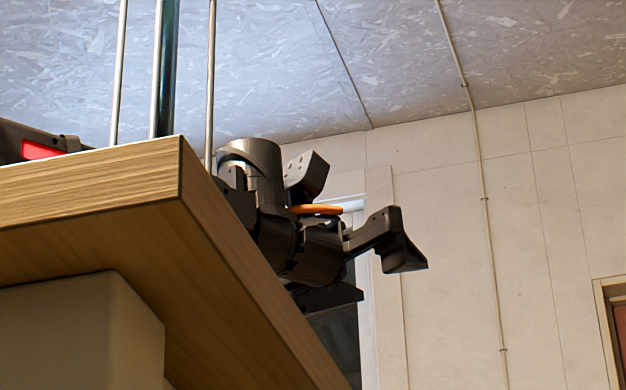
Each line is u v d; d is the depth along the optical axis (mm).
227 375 784
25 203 641
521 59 3676
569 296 3481
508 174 3719
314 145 3915
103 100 3709
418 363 3471
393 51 3610
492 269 3562
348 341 4939
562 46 3639
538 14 3520
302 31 3516
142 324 687
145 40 3505
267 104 3773
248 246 717
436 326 3517
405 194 3757
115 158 644
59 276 675
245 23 3474
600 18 3550
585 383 3345
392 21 3505
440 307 3544
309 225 1297
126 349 660
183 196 627
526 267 3553
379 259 3649
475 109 3858
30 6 3366
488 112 3845
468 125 3836
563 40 3618
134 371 665
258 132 3884
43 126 3791
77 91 3667
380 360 3486
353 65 3650
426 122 3873
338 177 3822
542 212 3632
